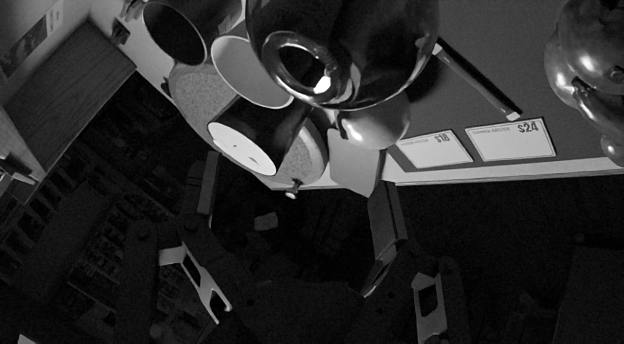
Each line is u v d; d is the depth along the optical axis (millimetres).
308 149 521
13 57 395
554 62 219
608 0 181
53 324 3828
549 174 371
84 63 590
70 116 573
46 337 3272
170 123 3385
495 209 1983
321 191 2957
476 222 2197
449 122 386
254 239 3292
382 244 179
